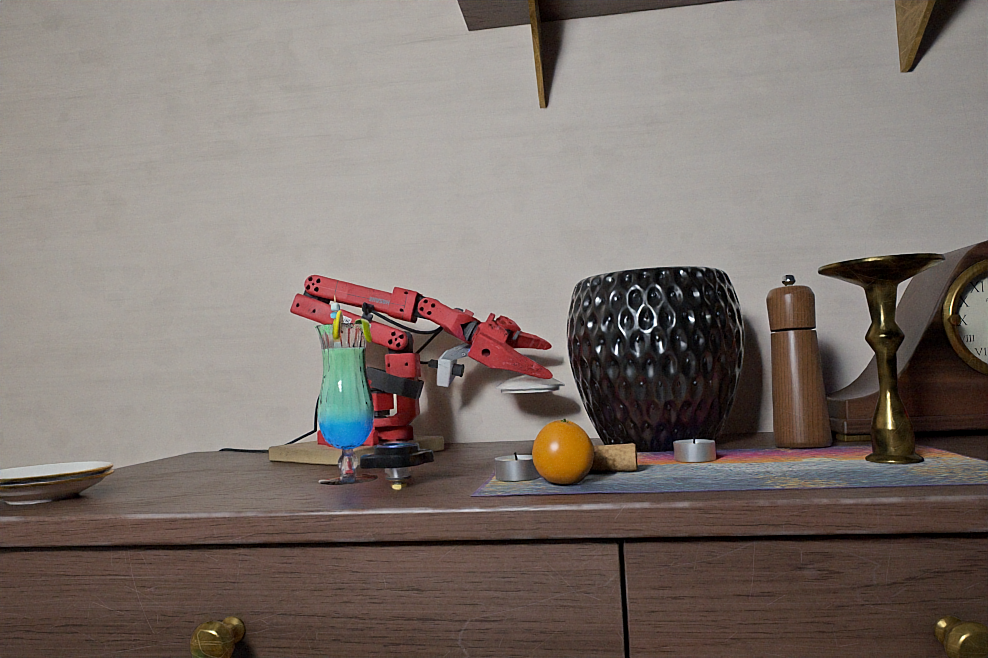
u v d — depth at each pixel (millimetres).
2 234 1073
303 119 1013
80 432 1039
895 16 906
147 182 1043
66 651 536
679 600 475
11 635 543
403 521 492
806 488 491
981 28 891
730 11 936
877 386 763
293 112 1016
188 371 1020
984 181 882
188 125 1038
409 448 577
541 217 958
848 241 901
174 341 1025
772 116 922
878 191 899
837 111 911
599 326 733
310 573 512
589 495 507
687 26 943
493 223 967
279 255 1009
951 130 890
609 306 728
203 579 524
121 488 661
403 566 503
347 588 508
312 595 511
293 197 1010
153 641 527
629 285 724
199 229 1028
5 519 536
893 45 905
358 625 505
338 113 1006
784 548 467
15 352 1061
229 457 896
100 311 1044
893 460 574
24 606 543
